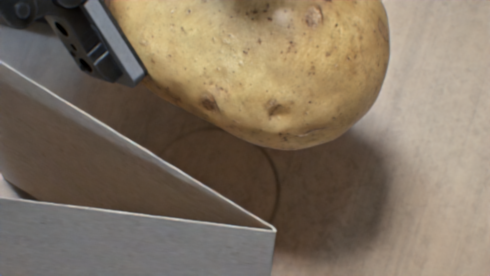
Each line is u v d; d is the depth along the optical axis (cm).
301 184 55.9
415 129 56.6
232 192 55.8
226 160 56.2
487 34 57.8
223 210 38.5
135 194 43.6
